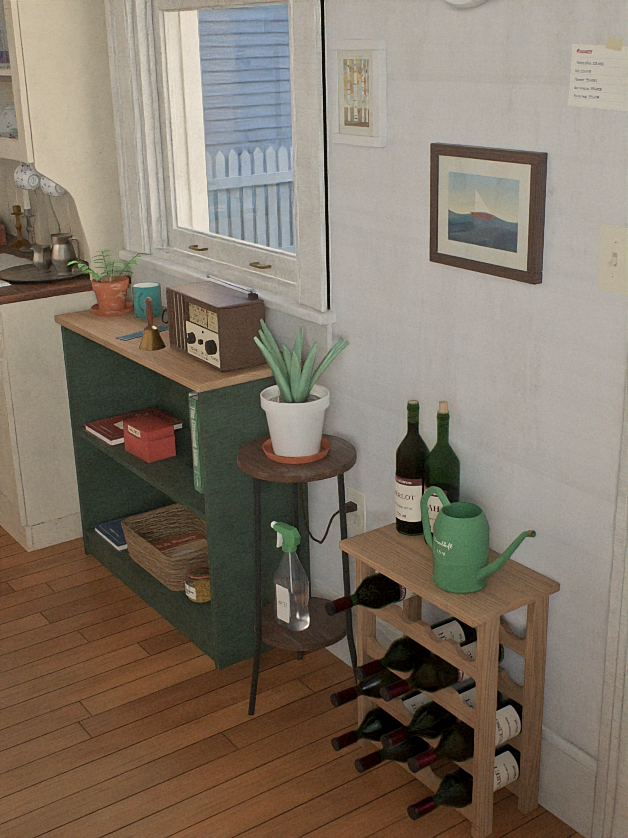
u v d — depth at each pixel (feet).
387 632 8.874
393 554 7.551
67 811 7.756
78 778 8.102
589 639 7.002
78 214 11.091
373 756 7.741
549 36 6.228
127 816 7.690
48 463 11.608
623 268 6.121
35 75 10.468
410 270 7.707
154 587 10.289
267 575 9.479
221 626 9.334
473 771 7.236
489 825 7.390
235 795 7.875
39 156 10.698
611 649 6.719
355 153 7.943
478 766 7.178
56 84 10.607
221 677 9.337
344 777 8.035
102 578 11.115
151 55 10.404
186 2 9.754
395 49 7.342
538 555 7.233
